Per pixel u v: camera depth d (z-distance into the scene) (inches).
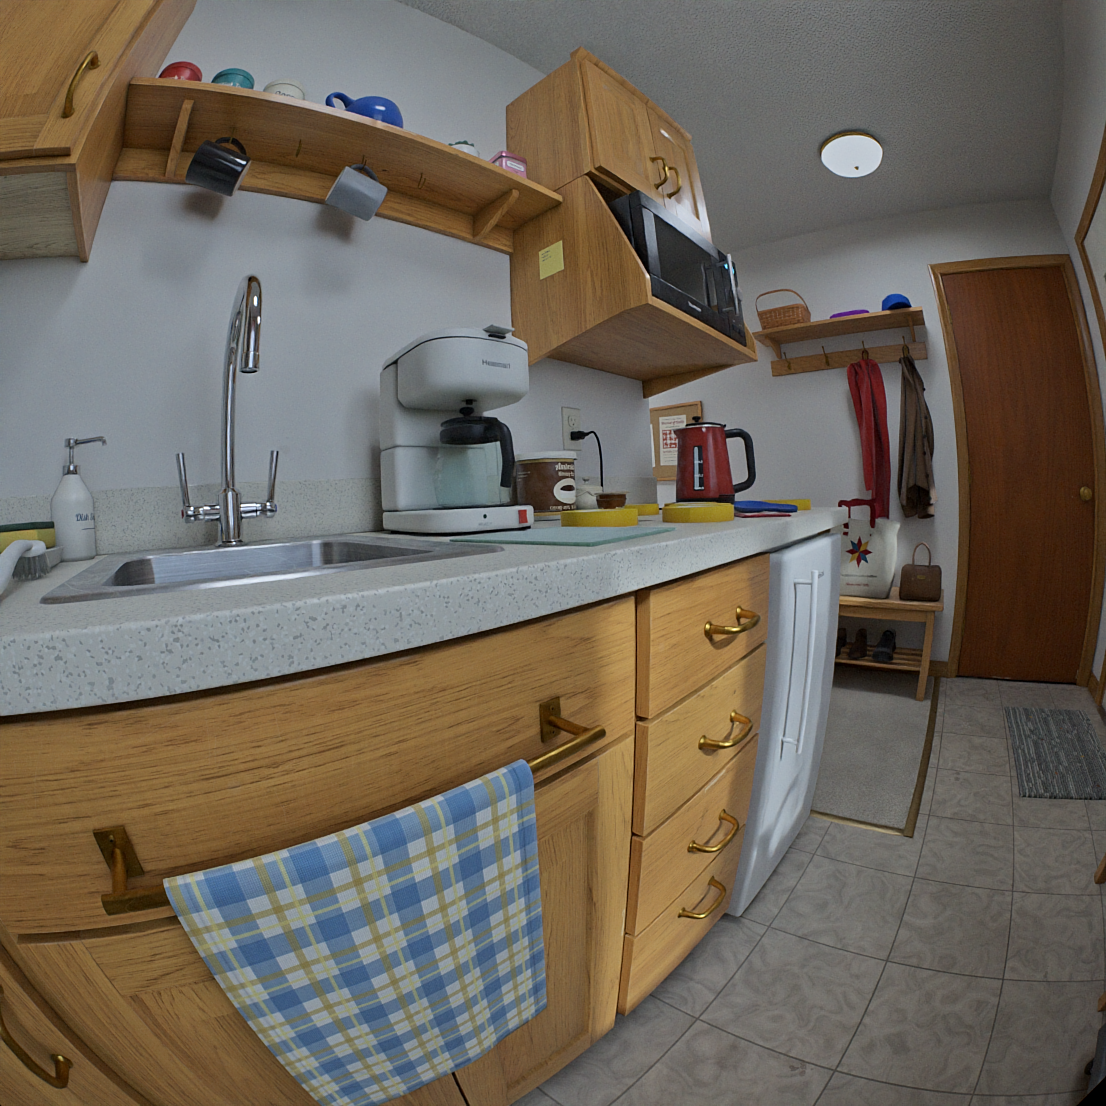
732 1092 14.43
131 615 7.26
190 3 15.42
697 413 113.40
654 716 20.43
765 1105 12.47
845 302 83.17
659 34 38.50
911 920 24.51
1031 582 58.70
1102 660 42.14
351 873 8.22
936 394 71.71
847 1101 10.12
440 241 38.88
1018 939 15.30
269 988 6.35
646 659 19.52
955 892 25.00
